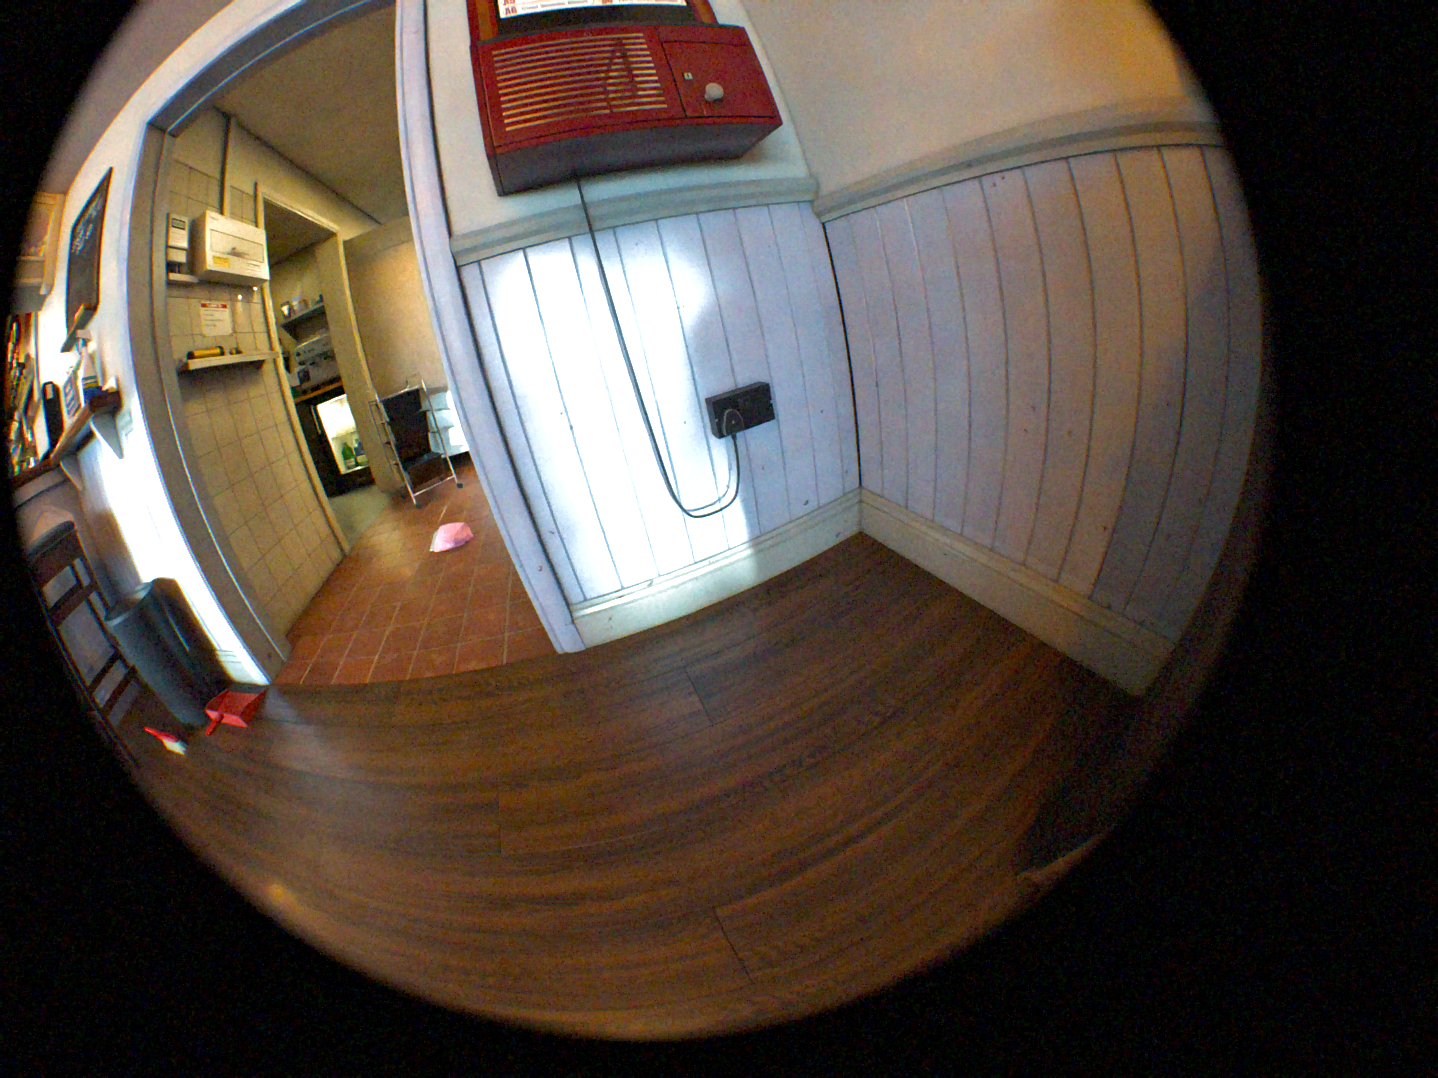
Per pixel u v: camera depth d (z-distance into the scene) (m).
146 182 0.400
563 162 0.655
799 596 0.895
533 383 0.803
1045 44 0.187
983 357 0.572
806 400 0.970
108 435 0.396
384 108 1.645
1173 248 0.132
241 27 0.360
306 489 1.497
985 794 0.215
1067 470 0.409
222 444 0.958
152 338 0.557
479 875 0.277
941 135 0.486
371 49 1.115
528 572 0.840
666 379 0.869
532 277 0.774
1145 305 0.214
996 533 0.586
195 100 0.436
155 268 0.543
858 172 0.729
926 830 0.219
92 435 0.372
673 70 0.581
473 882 0.258
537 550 0.830
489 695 0.759
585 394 0.831
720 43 0.592
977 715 0.372
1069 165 0.273
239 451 1.059
